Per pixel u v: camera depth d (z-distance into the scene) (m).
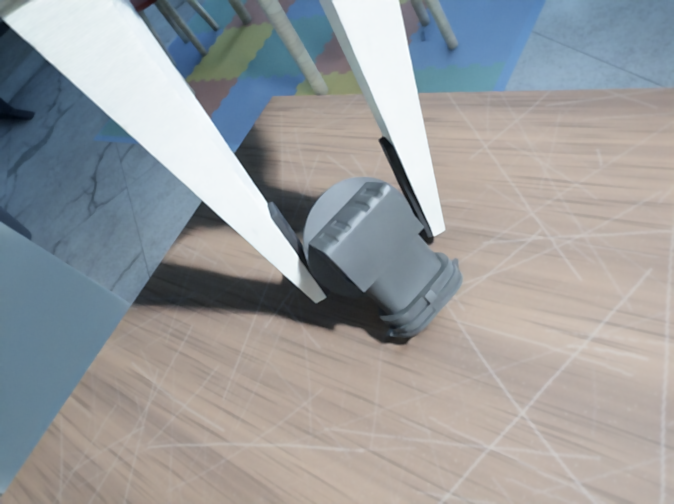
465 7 1.447
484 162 0.156
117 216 1.715
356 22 0.102
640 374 0.106
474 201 0.150
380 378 0.132
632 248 0.121
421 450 0.117
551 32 1.236
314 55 1.690
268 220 0.124
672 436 0.097
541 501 0.101
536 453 0.106
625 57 1.088
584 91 0.154
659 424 0.099
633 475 0.097
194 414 0.154
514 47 1.260
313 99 0.220
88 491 0.157
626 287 0.116
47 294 0.688
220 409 0.151
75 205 1.906
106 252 1.621
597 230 0.127
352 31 0.103
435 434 0.118
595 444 0.102
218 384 0.156
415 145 0.123
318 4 1.884
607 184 0.133
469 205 0.150
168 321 0.183
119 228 1.665
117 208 1.745
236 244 0.189
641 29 1.111
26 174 2.306
